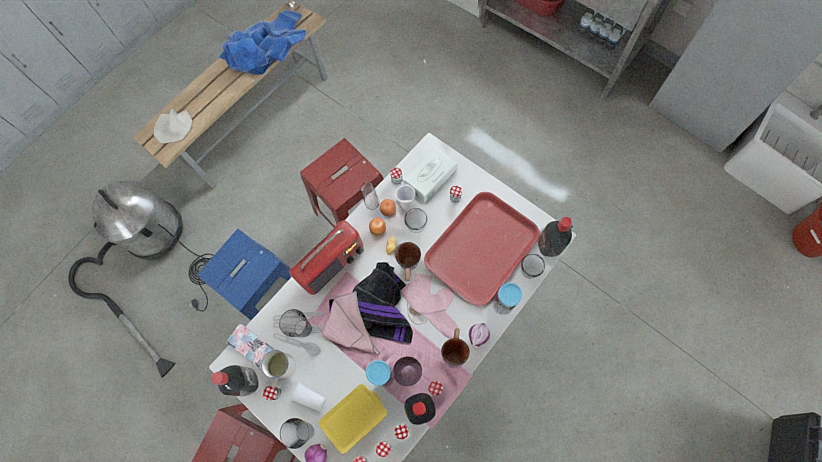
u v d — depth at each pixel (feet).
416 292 5.086
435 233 5.349
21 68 7.901
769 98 6.670
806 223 7.243
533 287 5.071
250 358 4.845
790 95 7.533
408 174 5.421
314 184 6.649
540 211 5.402
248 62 7.422
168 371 7.205
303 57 8.992
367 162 6.748
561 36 8.623
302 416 4.659
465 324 4.952
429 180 5.375
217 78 7.643
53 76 8.555
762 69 6.404
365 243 5.336
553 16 8.826
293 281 5.199
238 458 5.321
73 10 8.085
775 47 5.998
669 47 8.735
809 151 7.668
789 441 5.587
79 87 9.193
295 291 5.156
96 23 8.645
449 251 5.250
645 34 8.605
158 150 7.181
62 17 7.988
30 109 8.540
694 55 7.094
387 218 5.441
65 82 8.844
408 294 5.081
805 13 5.331
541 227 5.328
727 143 7.932
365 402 4.478
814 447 5.102
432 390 4.536
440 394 4.691
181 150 7.173
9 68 7.702
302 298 5.123
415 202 5.503
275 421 4.647
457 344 4.702
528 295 5.041
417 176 5.401
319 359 4.870
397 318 4.908
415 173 5.416
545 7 8.536
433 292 5.095
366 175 6.669
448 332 4.920
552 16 8.826
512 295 4.523
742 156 7.614
